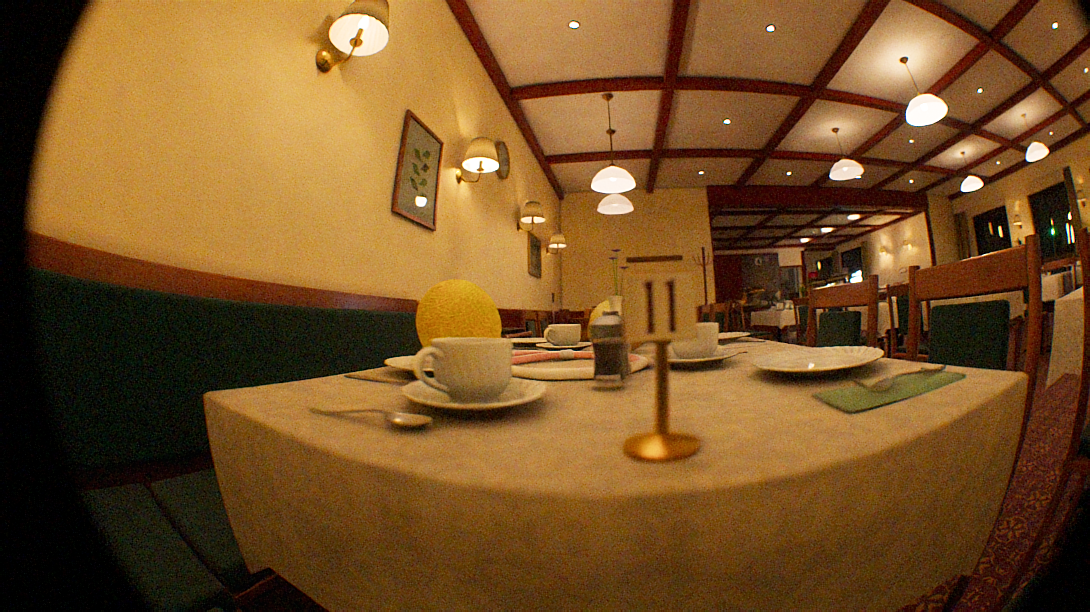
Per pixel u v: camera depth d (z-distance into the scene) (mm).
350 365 1009
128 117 229
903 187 5204
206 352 460
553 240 4873
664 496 158
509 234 3293
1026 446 480
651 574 149
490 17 2144
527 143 4037
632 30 2362
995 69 1402
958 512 114
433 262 1866
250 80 616
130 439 176
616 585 149
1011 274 281
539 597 150
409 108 1572
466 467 189
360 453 183
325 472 177
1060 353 249
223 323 526
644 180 5679
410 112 1554
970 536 99
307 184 941
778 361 454
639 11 2148
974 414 131
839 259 11105
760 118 3579
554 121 3789
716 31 2290
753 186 5776
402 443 216
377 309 1270
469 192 2386
